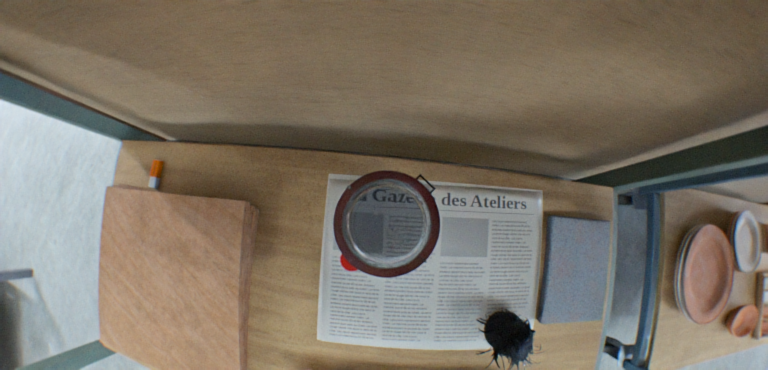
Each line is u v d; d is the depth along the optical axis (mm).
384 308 410
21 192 690
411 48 246
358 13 202
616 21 148
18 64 212
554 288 391
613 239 436
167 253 379
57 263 644
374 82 324
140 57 252
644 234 638
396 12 198
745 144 178
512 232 423
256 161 447
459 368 395
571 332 397
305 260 423
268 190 440
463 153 586
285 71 307
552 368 388
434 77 296
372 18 208
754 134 166
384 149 632
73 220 667
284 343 404
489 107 350
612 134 345
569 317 383
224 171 446
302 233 430
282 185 441
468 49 234
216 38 233
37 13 138
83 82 298
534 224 424
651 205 476
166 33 214
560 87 263
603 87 238
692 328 407
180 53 255
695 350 398
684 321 411
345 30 227
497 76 271
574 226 405
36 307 616
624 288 617
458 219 427
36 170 702
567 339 396
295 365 398
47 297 624
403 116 425
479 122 406
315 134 564
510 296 409
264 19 209
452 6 182
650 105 240
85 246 653
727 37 112
